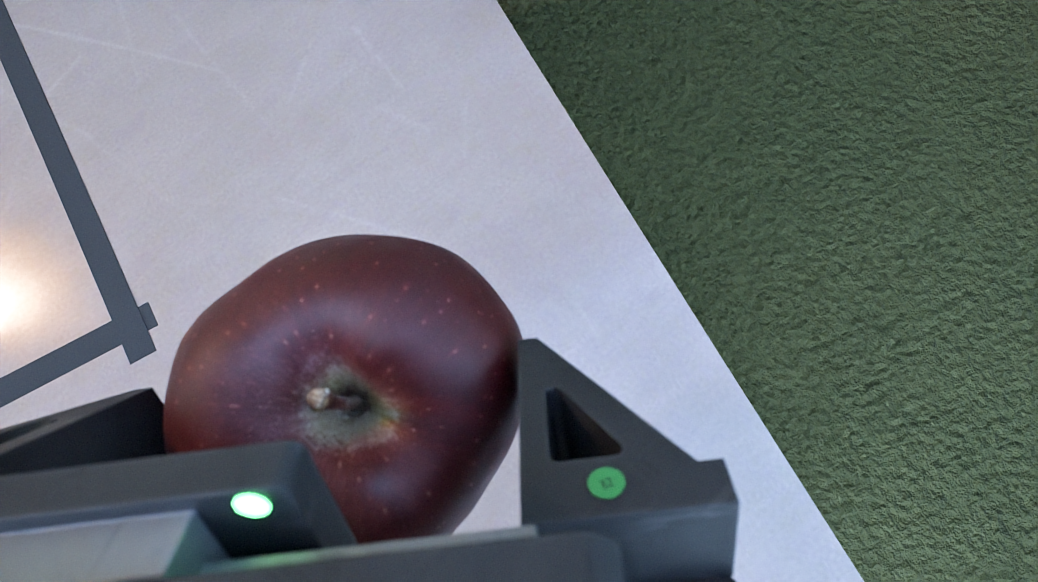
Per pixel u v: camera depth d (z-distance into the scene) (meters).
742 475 0.269
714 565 0.099
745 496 0.267
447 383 0.119
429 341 0.117
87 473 0.078
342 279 0.118
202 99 0.320
